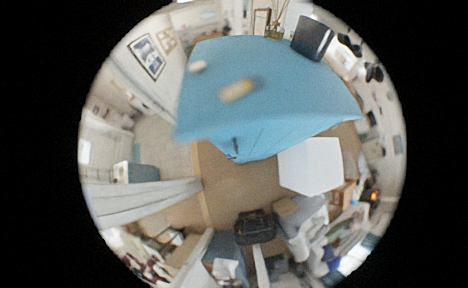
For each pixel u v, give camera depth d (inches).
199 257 24.37
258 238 33.10
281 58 6.34
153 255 15.18
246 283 18.64
